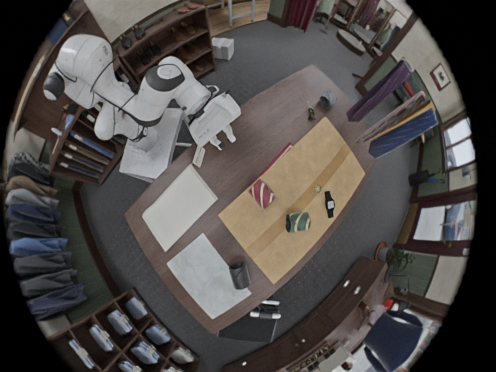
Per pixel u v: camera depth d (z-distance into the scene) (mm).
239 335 667
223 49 1465
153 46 881
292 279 1297
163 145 751
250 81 1577
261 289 505
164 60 292
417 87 987
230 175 561
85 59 113
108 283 1138
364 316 697
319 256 1324
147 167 735
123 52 643
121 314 806
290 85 620
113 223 1355
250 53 1658
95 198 1391
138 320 1105
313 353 698
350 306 841
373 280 822
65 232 850
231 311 492
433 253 455
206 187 554
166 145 751
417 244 832
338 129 592
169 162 758
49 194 534
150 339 1049
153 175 730
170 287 502
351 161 567
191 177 558
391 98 1669
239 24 1797
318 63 1664
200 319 484
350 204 546
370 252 1310
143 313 1101
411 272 698
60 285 302
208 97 403
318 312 1094
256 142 578
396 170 1453
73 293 391
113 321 741
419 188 1227
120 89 269
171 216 538
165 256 520
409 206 1350
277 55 1660
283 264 514
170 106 1535
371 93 328
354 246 1328
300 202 544
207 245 528
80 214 1253
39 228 286
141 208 543
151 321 1116
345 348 697
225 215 538
